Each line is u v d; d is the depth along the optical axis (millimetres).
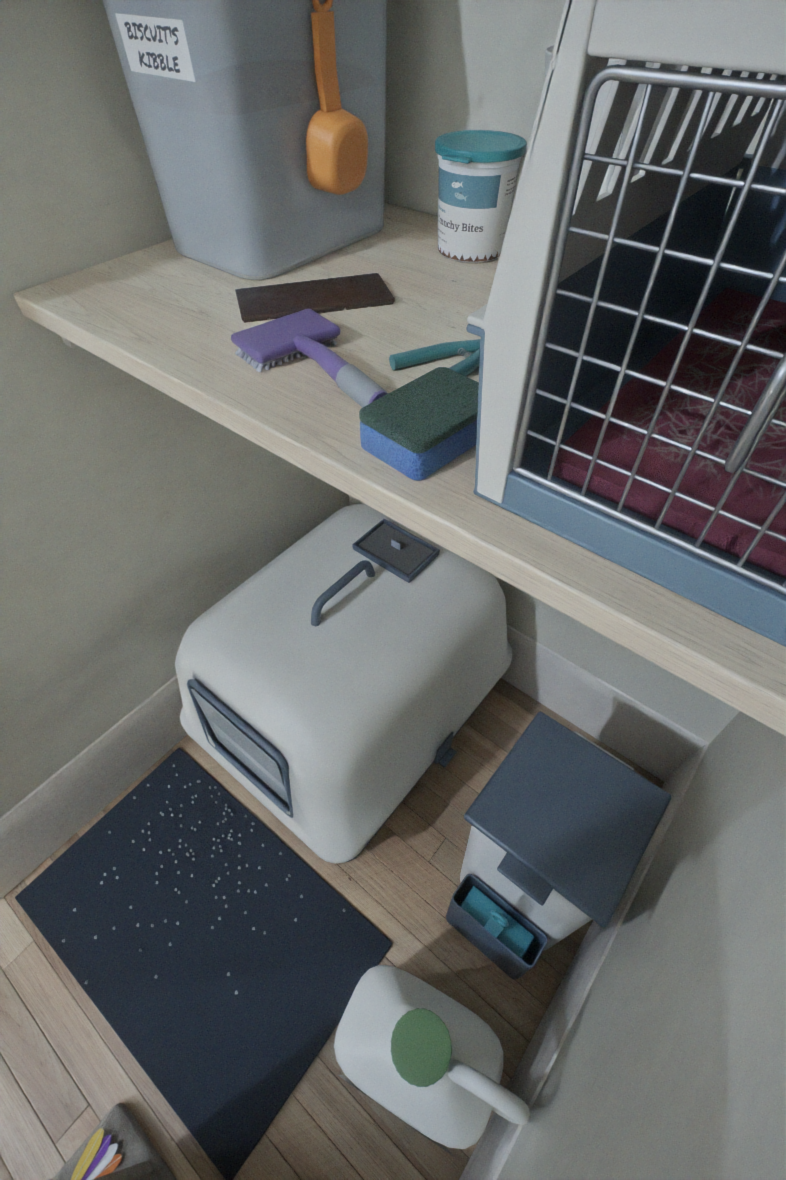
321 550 1045
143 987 970
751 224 552
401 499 400
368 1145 848
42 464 748
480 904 919
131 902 1055
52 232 632
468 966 992
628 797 807
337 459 429
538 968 990
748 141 510
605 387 482
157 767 1224
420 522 401
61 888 1071
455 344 521
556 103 233
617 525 338
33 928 1034
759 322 524
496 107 664
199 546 1045
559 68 225
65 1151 845
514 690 1348
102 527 865
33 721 941
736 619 324
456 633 955
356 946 1007
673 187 423
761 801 589
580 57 219
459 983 976
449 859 1106
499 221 645
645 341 535
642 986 603
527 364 313
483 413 352
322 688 856
